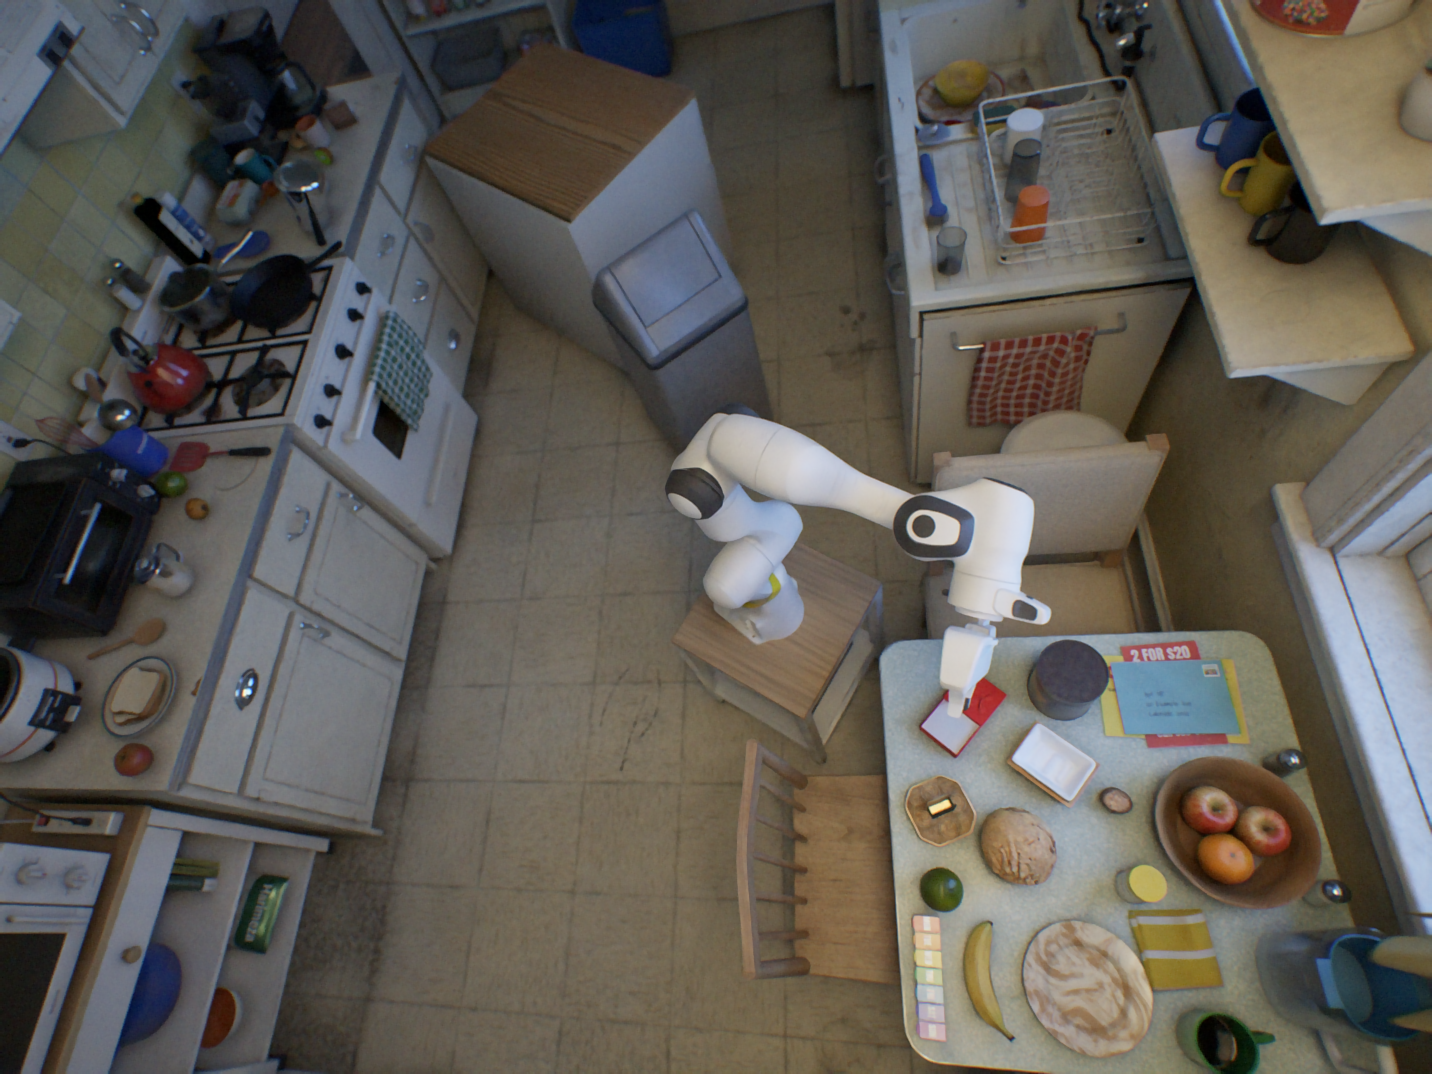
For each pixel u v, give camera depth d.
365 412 2.291
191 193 2.563
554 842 2.335
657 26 3.666
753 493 2.707
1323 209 0.872
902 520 1.091
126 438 2.019
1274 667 1.420
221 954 2.016
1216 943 1.263
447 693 2.644
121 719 1.752
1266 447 1.487
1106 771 1.409
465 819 2.432
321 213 2.390
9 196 2.022
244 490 2.014
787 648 1.854
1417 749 1.148
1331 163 0.893
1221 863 1.241
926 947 1.333
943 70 2.248
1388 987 1.052
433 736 2.585
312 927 2.395
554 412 3.088
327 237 2.419
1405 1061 1.198
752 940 1.311
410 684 2.694
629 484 2.848
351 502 2.366
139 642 1.861
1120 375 1.952
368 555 2.430
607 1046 2.063
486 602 2.769
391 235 2.613
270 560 2.030
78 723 1.805
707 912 2.150
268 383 2.209
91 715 1.806
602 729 2.457
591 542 2.776
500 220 2.735
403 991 2.248
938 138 1.965
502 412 3.153
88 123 2.013
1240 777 1.318
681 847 2.243
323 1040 2.240
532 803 2.404
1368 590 1.257
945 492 1.086
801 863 1.731
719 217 2.943
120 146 2.341
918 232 1.853
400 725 2.632
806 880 1.714
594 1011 2.108
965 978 1.302
